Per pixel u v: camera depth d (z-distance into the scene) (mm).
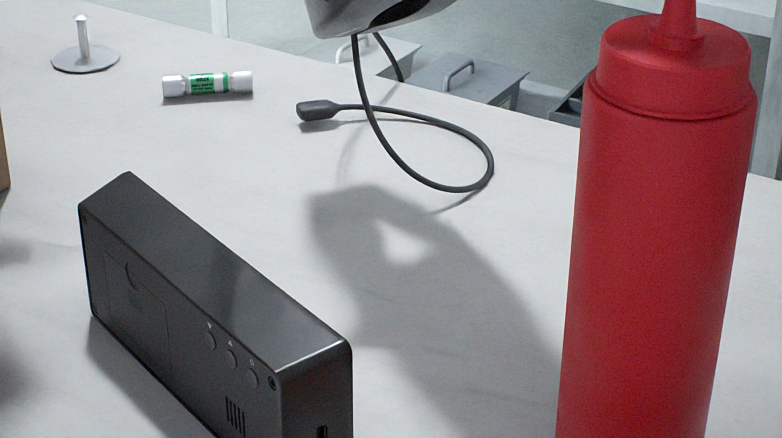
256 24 3047
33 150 700
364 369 528
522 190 662
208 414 488
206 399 485
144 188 533
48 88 772
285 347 440
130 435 489
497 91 2194
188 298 470
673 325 406
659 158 378
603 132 386
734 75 373
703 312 407
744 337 548
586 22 3068
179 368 498
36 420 496
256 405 451
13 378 520
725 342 545
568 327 433
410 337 548
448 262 601
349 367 441
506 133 720
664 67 369
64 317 559
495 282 586
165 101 756
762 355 536
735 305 569
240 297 465
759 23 1678
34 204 647
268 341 444
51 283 583
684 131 372
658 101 373
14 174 675
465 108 749
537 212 642
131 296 515
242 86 756
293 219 635
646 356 412
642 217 388
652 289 399
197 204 648
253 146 705
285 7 3147
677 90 370
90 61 801
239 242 616
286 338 443
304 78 786
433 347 541
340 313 563
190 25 3041
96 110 745
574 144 709
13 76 788
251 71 759
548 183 669
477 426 496
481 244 615
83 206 529
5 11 886
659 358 412
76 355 534
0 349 537
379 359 534
